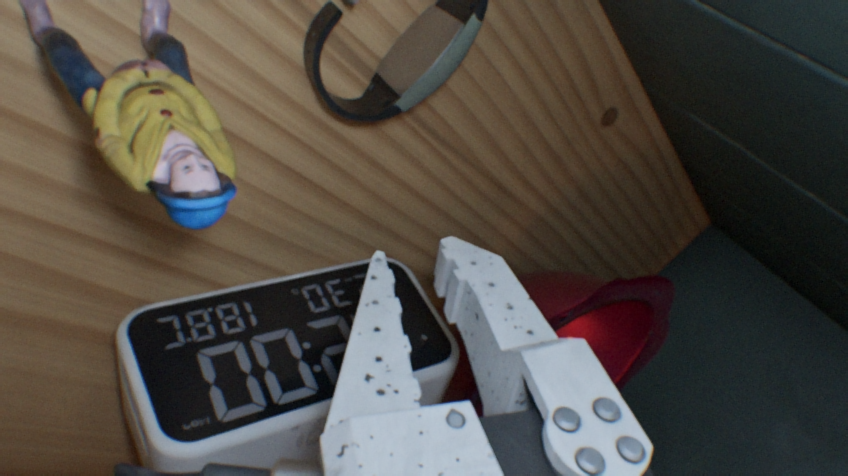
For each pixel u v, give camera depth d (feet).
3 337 0.801
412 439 0.427
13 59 0.609
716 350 1.573
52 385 0.893
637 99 1.171
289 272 0.993
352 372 0.490
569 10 0.941
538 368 0.471
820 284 1.274
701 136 1.096
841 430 1.381
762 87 0.738
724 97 0.861
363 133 0.891
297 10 0.725
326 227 0.971
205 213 0.457
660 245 1.624
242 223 0.883
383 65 0.809
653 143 1.295
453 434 0.434
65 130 0.677
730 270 1.619
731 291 1.601
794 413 1.439
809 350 1.465
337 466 0.418
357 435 0.424
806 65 0.619
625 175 1.319
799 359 1.470
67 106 0.663
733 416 1.504
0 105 0.629
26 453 0.951
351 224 0.995
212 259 0.896
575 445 0.426
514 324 0.547
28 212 0.714
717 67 0.796
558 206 1.264
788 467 1.410
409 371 0.497
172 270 0.872
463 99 0.947
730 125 0.933
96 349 0.892
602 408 0.446
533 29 0.929
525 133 1.070
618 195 1.356
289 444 0.825
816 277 1.254
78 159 0.705
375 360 0.507
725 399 1.525
